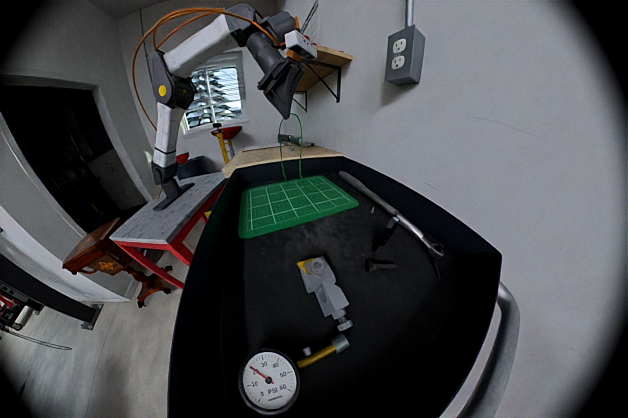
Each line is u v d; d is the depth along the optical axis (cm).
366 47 19.8
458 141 12.9
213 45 11.5
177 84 14.4
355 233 21.7
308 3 23.5
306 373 6.9
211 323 8.9
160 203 29.4
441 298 10.3
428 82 12.9
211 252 14.1
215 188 39.0
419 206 21.7
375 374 6.1
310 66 30.5
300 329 10.4
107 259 28.3
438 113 14.3
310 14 27.6
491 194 9.5
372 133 33.0
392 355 7.1
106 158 51.0
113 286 37.4
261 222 24.1
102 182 57.6
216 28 8.9
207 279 11.4
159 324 45.4
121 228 19.6
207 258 12.8
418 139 20.6
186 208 27.9
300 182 39.4
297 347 8.9
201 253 11.9
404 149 24.9
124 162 66.0
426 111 16.3
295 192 33.9
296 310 12.1
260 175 39.9
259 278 15.2
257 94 123.7
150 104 71.6
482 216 11.4
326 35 28.9
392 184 27.8
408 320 9.5
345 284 14.4
